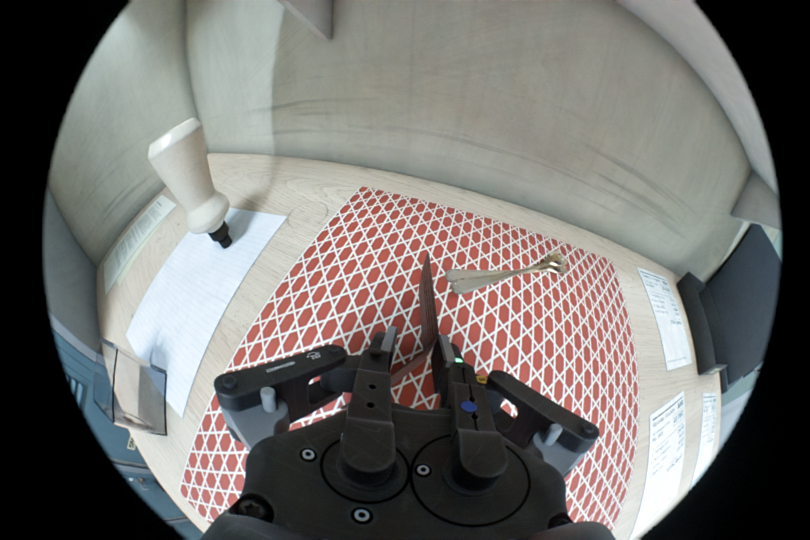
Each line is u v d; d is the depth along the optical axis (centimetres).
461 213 29.7
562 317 18.9
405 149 33.5
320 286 20.1
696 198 13.7
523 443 5.1
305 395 6.0
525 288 21.5
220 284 18.3
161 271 17.1
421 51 21.4
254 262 21.3
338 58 24.2
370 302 19.5
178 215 26.1
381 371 7.4
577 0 8.2
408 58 22.6
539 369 15.2
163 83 18.9
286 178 34.5
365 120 31.5
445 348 10.7
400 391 14.1
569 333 17.6
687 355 10.7
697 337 11.0
